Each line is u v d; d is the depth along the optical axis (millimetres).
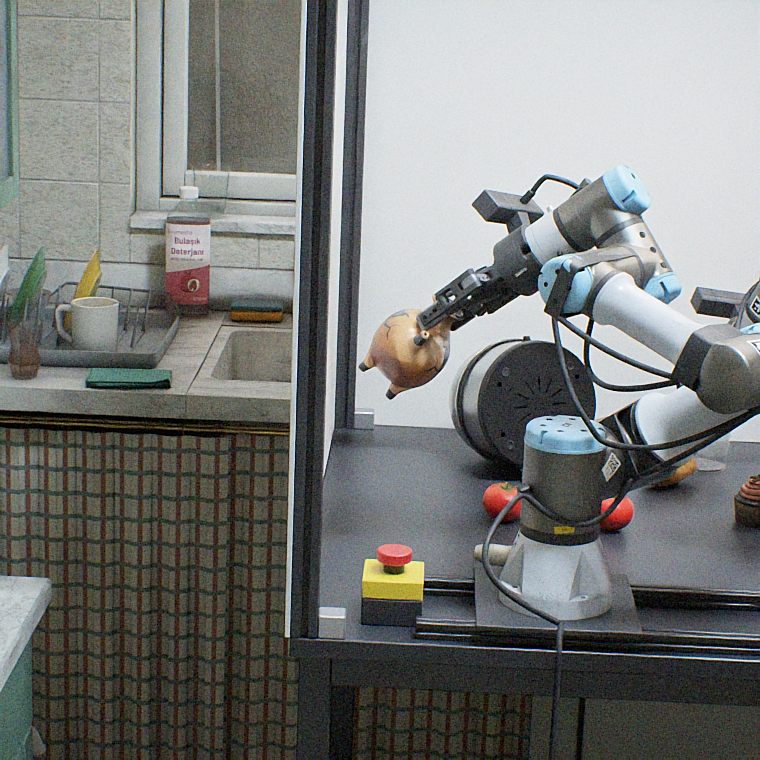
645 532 2419
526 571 2057
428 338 2212
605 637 2037
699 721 3079
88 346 3073
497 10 2688
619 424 2106
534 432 2035
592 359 2815
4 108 2683
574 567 2045
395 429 2834
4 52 2672
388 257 2786
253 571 3074
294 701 3131
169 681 3105
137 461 3010
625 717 3081
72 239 3506
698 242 2763
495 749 3143
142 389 2954
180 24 3485
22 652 2153
